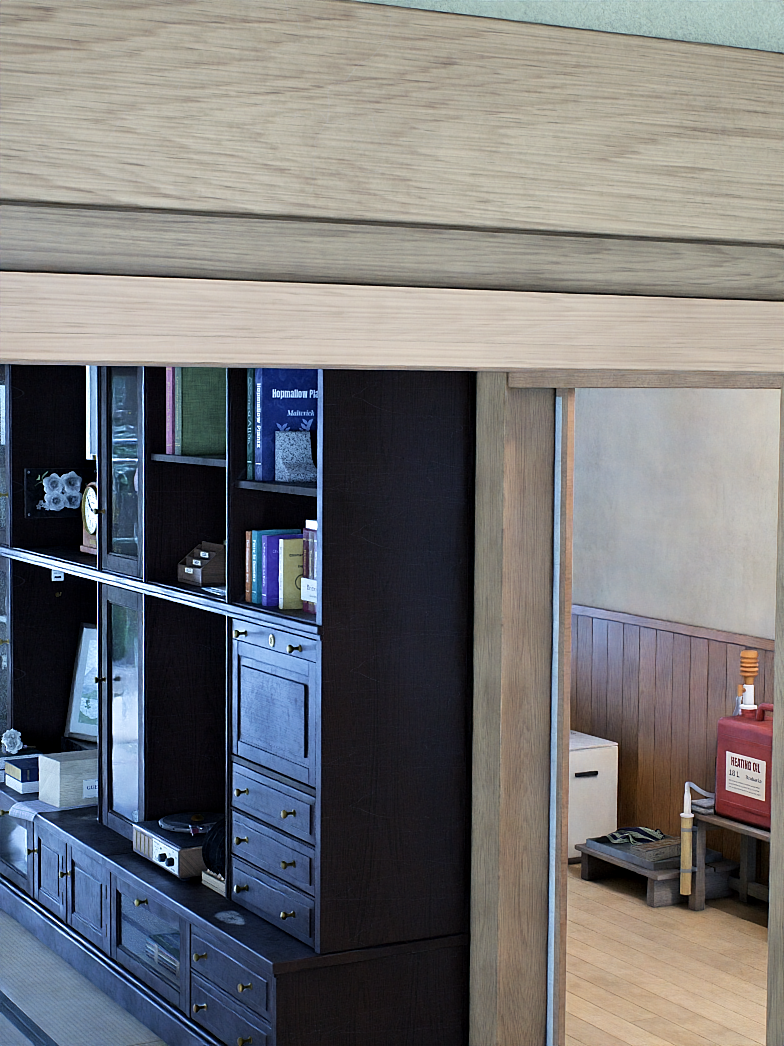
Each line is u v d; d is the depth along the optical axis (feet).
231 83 3.425
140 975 18.073
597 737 24.666
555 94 3.759
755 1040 17.536
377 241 3.678
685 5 4.020
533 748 15.799
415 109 3.610
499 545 15.563
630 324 3.786
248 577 16.847
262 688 16.363
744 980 19.345
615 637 24.885
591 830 24.175
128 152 3.339
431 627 15.806
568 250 3.892
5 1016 18.035
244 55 3.433
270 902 16.313
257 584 16.752
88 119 3.300
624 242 3.958
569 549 15.640
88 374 22.755
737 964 19.875
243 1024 15.917
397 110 3.591
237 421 16.823
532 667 15.740
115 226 3.419
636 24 3.963
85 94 3.295
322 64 3.509
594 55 3.797
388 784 15.708
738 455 22.592
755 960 20.019
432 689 15.851
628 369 3.792
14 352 3.180
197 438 18.223
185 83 3.382
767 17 4.127
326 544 15.280
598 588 25.230
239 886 16.888
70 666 23.011
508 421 15.466
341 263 3.643
